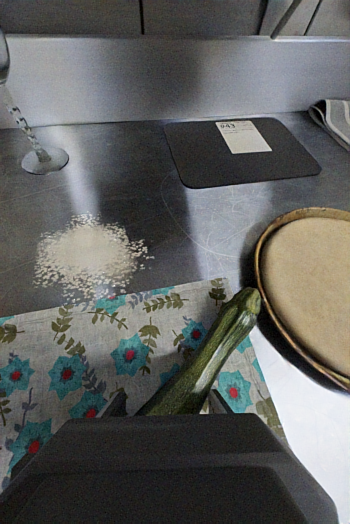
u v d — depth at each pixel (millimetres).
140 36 250
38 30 244
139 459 57
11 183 247
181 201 247
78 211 230
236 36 272
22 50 235
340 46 301
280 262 193
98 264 196
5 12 227
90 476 54
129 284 188
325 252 204
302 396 150
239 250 214
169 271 197
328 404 149
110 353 156
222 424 72
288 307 167
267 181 274
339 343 159
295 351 151
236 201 252
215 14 264
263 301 168
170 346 162
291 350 166
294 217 230
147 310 176
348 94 373
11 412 135
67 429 71
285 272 188
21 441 129
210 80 304
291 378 156
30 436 130
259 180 268
